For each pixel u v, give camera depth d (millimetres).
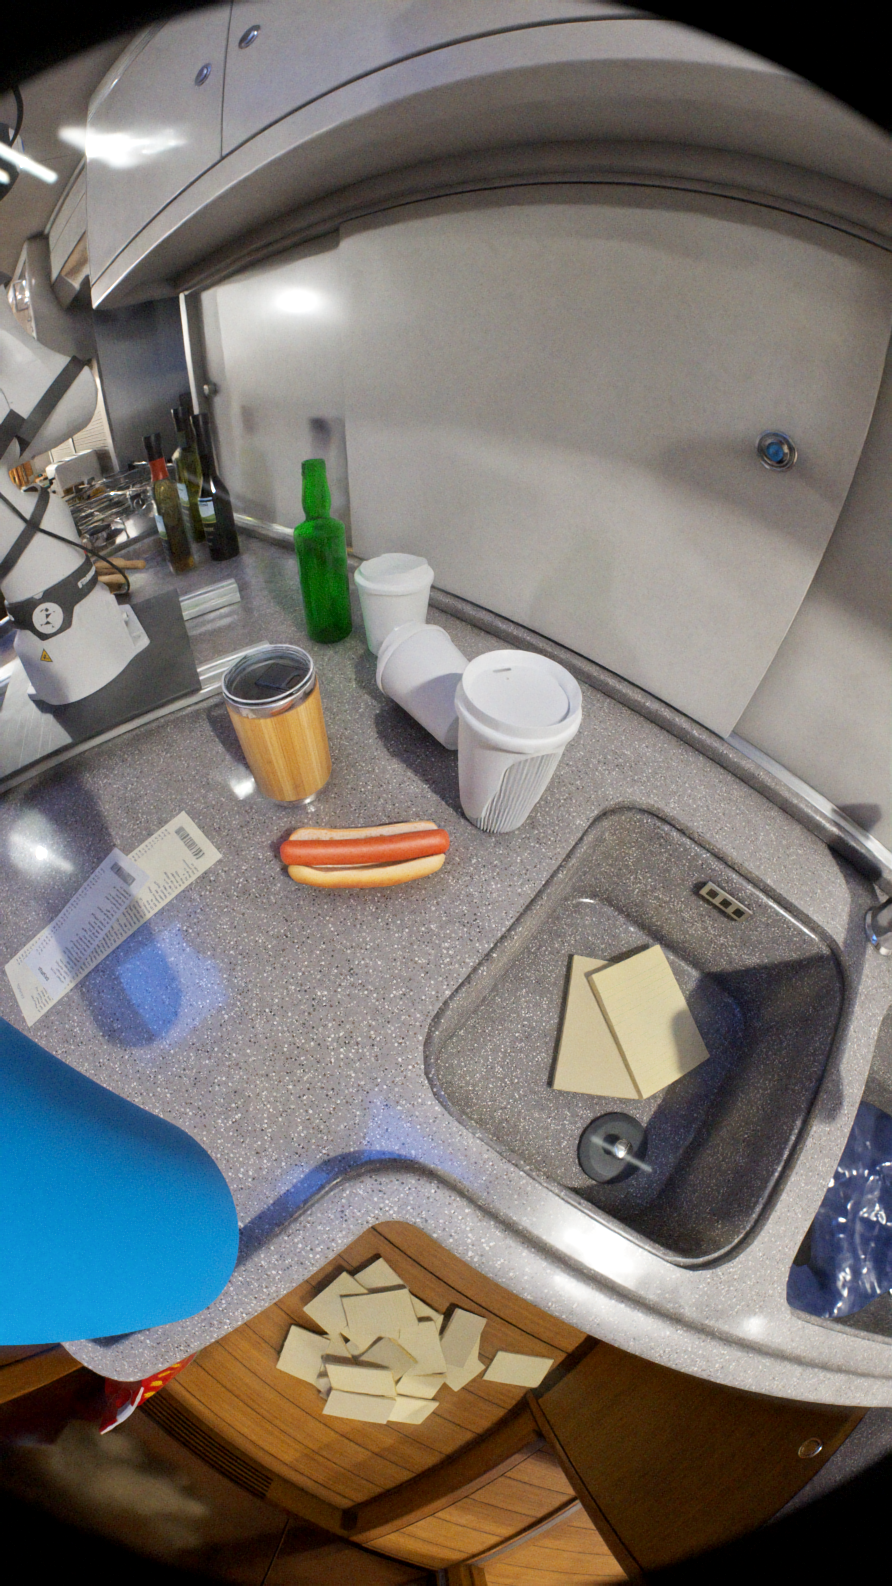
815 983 327
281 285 397
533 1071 418
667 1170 333
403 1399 418
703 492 303
